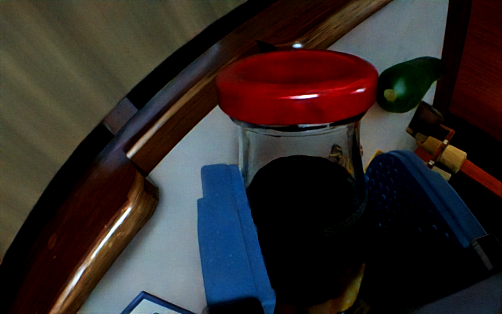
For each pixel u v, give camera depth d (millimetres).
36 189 88
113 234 118
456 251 73
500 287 54
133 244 169
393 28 254
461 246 71
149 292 206
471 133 996
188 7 99
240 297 52
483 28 325
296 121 62
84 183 135
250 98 60
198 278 250
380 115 352
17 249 139
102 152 142
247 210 68
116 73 93
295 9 162
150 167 150
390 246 104
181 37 106
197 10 103
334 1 158
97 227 118
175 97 145
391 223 102
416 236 89
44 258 120
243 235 63
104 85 92
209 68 150
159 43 100
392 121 396
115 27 81
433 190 84
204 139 171
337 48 213
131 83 101
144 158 144
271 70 72
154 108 146
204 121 163
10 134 68
